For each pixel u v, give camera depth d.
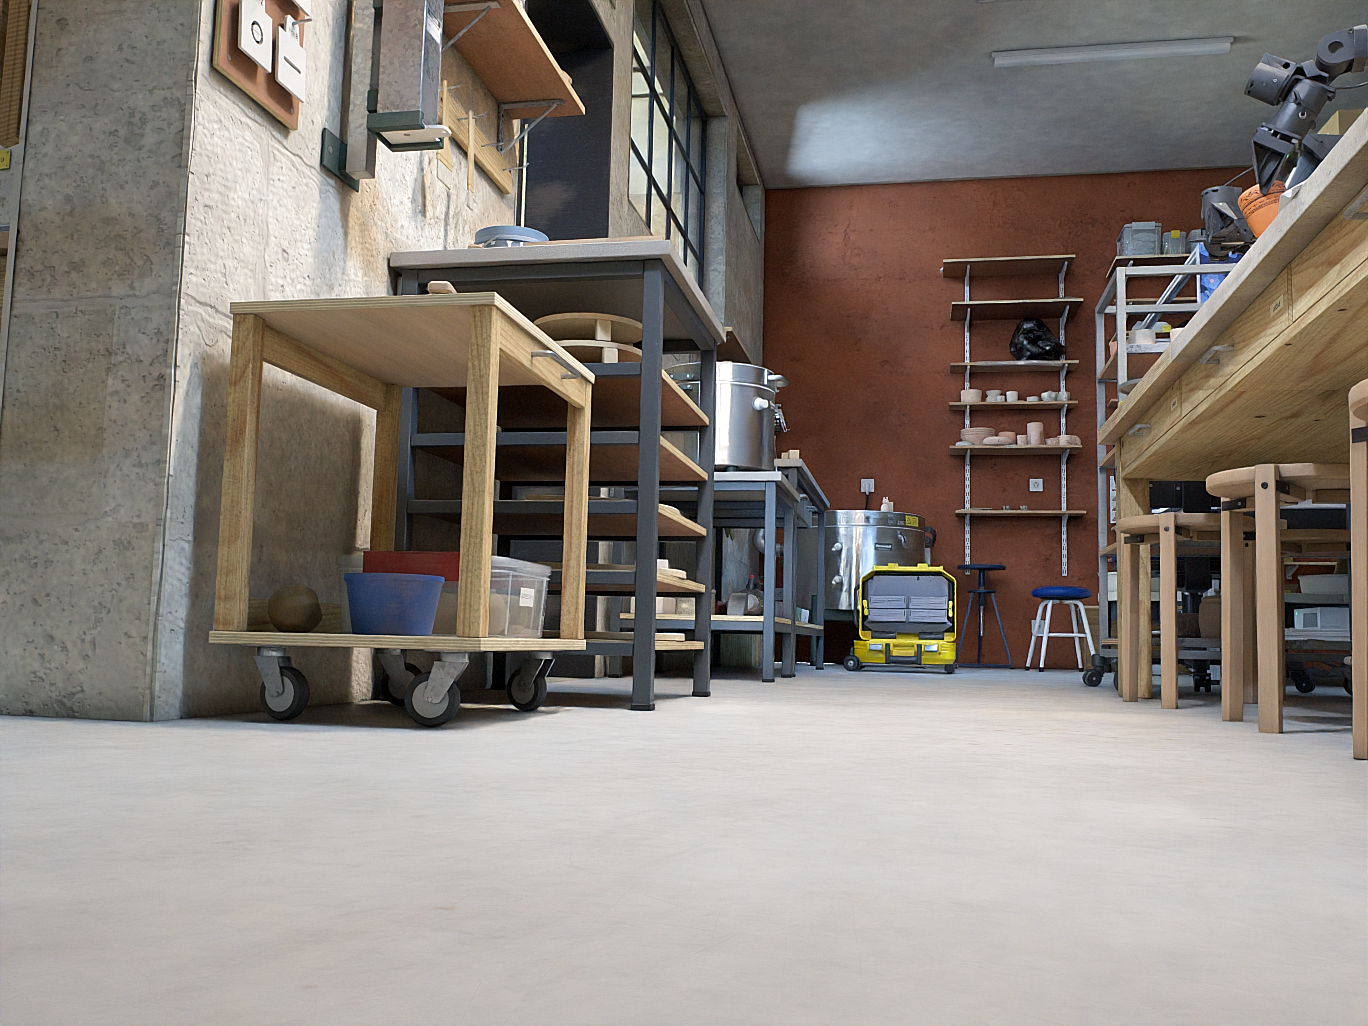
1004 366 7.722
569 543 2.174
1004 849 0.797
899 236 8.129
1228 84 6.605
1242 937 0.564
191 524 1.778
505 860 0.720
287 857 0.711
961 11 5.929
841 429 8.068
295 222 2.065
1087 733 1.911
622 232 4.357
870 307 8.114
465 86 2.839
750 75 6.666
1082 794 1.109
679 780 1.151
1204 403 2.423
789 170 8.003
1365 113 1.416
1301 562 7.230
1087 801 1.058
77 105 1.815
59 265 1.793
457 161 2.793
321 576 2.170
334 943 0.518
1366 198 1.449
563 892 0.634
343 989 0.451
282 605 1.789
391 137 2.215
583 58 4.209
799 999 0.453
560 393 2.073
